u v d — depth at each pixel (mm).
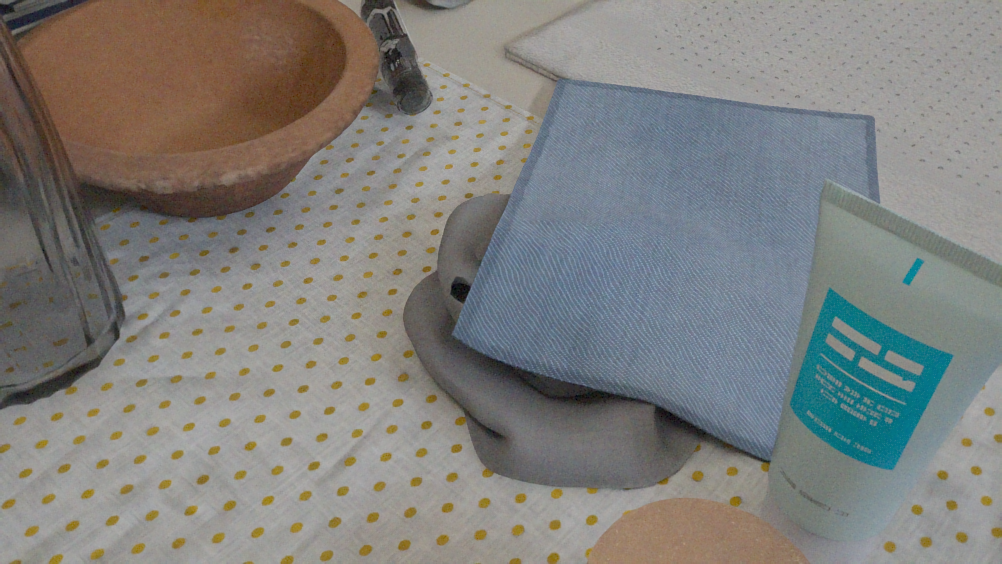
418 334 376
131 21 486
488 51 576
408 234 449
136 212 458
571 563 325
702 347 378
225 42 499
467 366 372
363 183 478
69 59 462
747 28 588
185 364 388
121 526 333
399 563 324
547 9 616
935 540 334
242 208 449
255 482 347
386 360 391
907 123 514
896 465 278
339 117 416
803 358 285
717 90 534
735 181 471
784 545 267
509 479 349
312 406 373
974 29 590
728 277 404
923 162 487
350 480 348
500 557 326
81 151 392
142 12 488
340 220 456
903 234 253
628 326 379
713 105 520
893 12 605
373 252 440
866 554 321
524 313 375
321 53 476
